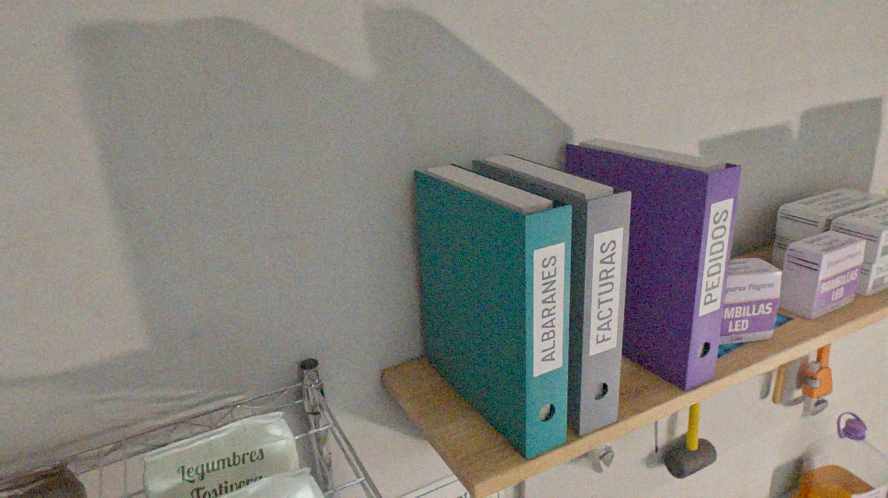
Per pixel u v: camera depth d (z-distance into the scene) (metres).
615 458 1.203
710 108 1.054
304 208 0.768
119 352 0.716
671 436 1.271
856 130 1.278
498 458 0.700
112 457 0.750
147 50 0.636
